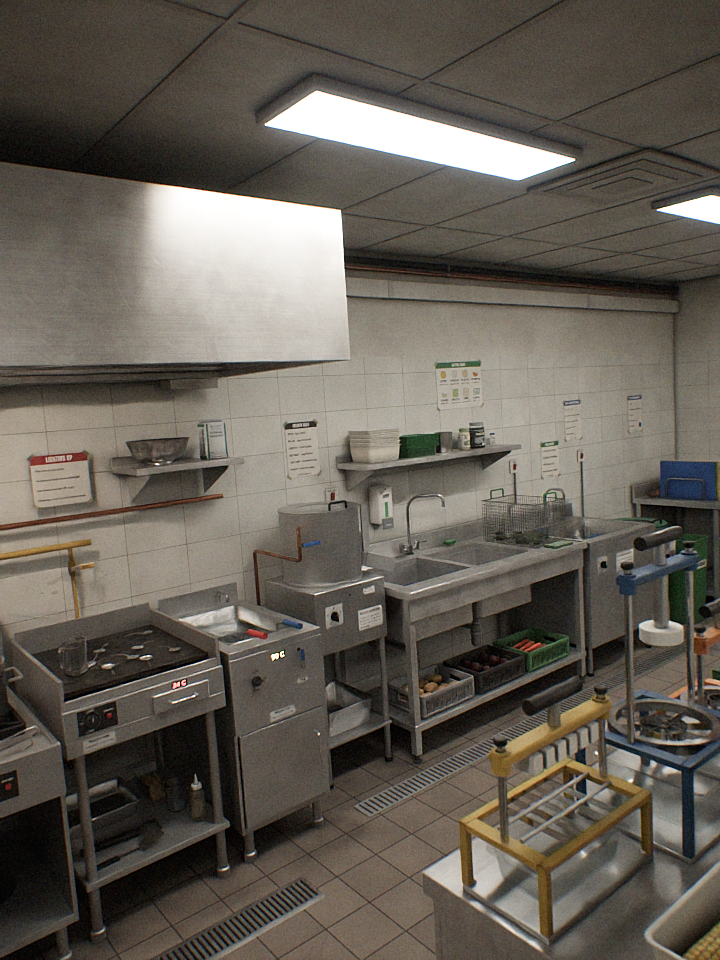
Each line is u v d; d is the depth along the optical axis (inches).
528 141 95.74
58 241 81.08
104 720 98.62
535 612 191.95
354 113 81.80
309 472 157.23
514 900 52.06
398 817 125.88
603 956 47.01
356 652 167.80
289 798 118.44
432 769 141.10
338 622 135.38
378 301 167.38
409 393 174.66
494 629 198.01
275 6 61.73
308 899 106.17
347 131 87.07
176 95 77.68
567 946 48.06
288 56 70.67
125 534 132.39
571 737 53.58
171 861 117.66
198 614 133.28
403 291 169.43
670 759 55.87
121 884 112.68
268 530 151.46
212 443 131.55
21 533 121.25
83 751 97.08
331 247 104.49
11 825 116.31
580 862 55.76
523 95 83.62
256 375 148.07
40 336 80.33
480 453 175.12
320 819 124.57
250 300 96.60
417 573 170.32
